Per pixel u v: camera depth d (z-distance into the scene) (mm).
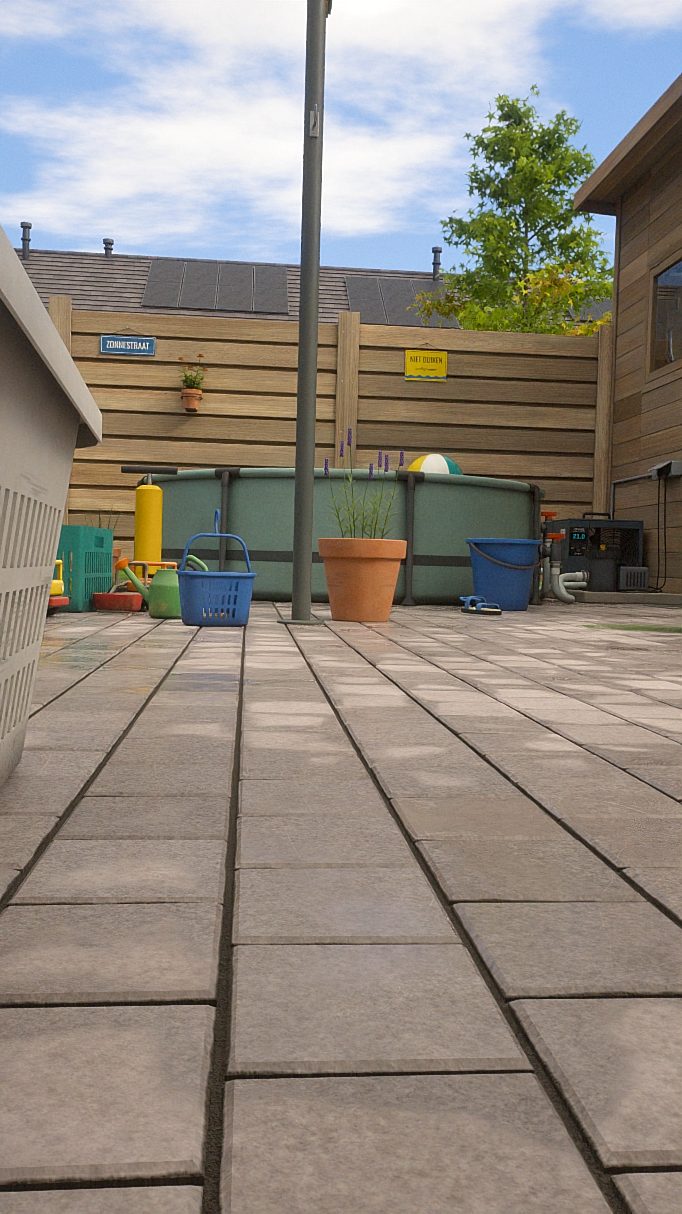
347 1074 303
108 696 1086
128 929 406
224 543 3802
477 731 919
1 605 519
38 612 672
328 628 2375
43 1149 255
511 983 365
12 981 354
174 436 5526
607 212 5786
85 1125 266
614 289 5711
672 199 4977
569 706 1103
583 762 784
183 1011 336
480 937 410
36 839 532
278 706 1042
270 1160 253
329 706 1059
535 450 5723
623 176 5409
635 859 525
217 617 2267
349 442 2555
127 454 5505
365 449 5650
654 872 503
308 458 2441
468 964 381
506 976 371
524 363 5694
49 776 687
